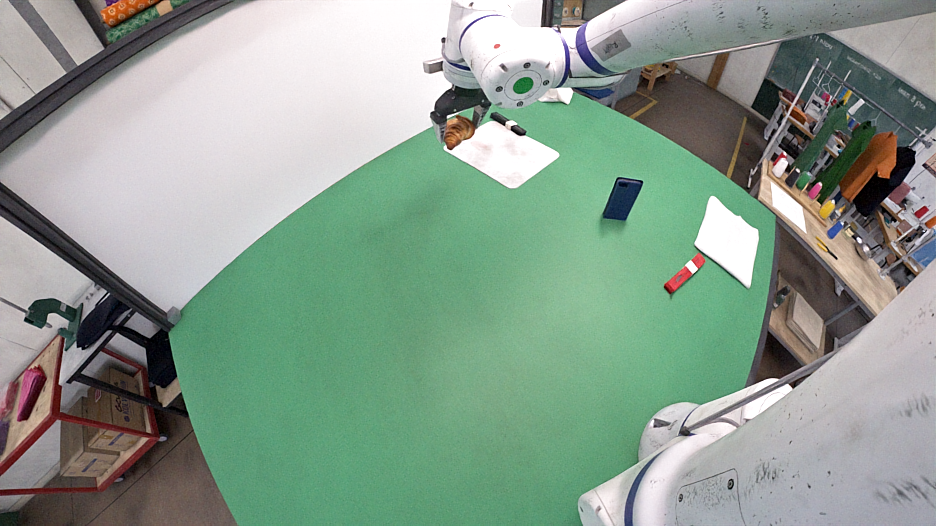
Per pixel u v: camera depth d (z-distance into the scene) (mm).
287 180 770
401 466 474
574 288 691
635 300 668
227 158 578
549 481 456
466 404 548
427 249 758
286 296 679
